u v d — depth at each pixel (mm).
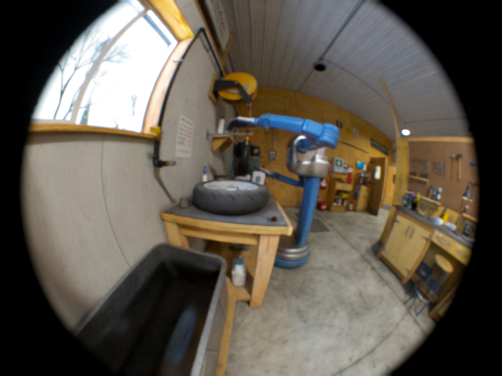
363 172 2912
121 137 221
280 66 1682
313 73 1618
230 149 2288
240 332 442
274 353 228
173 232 555
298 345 263
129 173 303
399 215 673
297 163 1081
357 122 2721
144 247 370
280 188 3390
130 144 278
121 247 231
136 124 378
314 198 1160
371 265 847
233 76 864
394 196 1058
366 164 3044
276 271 1178
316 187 1135
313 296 751
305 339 303
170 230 554
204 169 914
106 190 190
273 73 2015
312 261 1288
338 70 1127
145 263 304
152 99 367
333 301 608
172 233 558
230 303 456
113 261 167
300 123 542
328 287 810
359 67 650
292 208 3390
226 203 532
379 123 2176
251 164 2604
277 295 840
